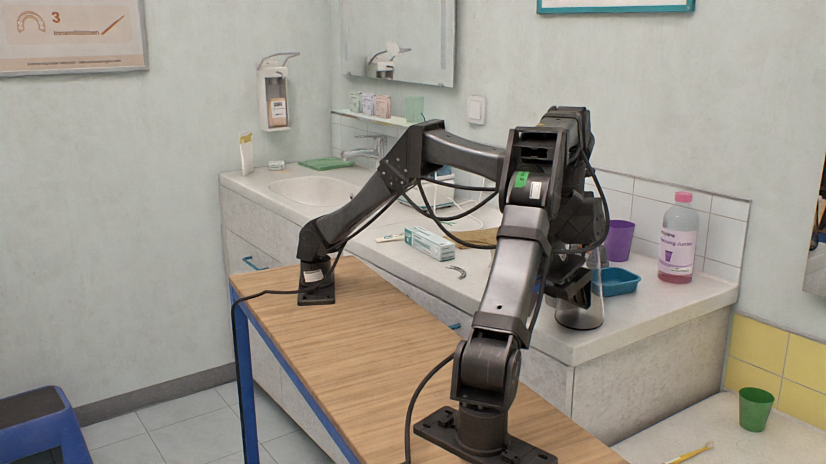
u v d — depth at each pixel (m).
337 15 2.644
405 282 1.627
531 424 0.981
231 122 2.582
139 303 2.550
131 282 2.515
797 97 1.314
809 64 1.287
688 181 1.535
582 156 1.158
